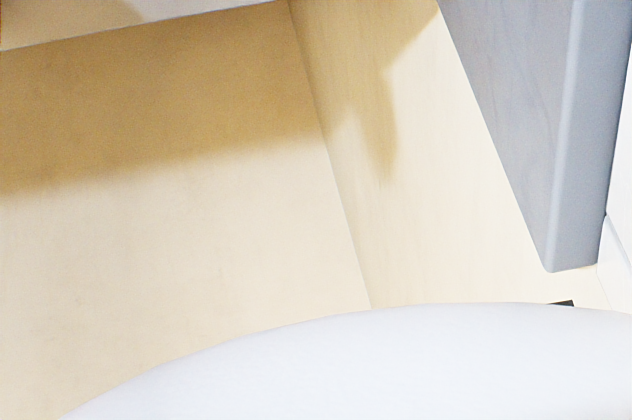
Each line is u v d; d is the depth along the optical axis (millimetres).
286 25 1344
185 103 1256
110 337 1067
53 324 1069
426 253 778
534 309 79
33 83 1257
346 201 1147
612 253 404
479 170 592
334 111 1111
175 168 1199
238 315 1096
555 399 66
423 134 713
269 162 1215
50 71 1271
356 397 66
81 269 1111
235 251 1141
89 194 1168
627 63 361
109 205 1162
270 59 1308
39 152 1197
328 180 1206
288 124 1249
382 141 867
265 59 1307
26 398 1018
